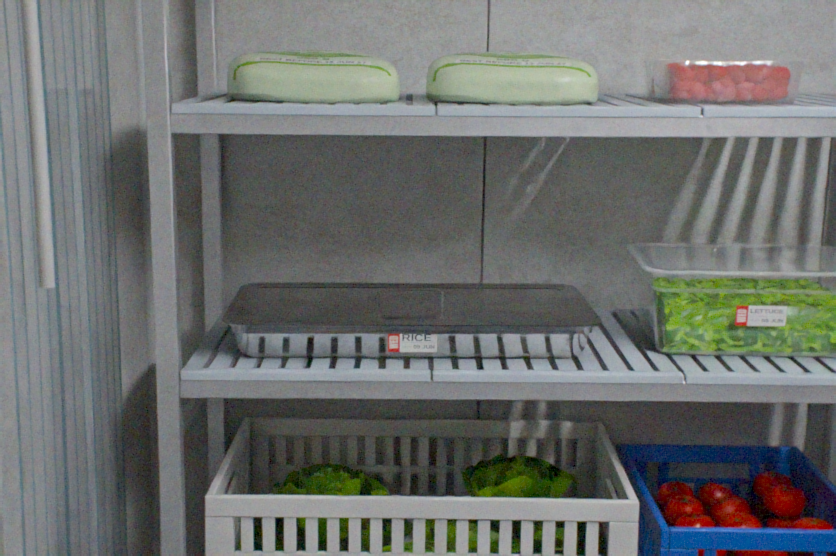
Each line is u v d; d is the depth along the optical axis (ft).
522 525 6.120
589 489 7.412
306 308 6.396
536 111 5.610
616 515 6.089
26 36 4.428
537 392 5.910
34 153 4.519
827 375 5.915
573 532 6.125
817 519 6.602
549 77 5.764
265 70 5.761
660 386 5.906
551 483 6.729
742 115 5.620
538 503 6.080
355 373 5.879
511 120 5.624
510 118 5.622
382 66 5.887
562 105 5.962
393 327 6.042
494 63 5.868
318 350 6.087
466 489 6.934
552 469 7.018
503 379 5.888
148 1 5.490
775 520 7.046
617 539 6.116
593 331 6.751
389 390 5.904
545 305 6.518
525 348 6.105
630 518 6.091
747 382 5.897
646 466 7.416
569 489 7.424
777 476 7.246
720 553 6.402
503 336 6.077
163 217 5.701
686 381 5.896
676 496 6.980
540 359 6.147
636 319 7.193
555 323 6.051
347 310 6.356
